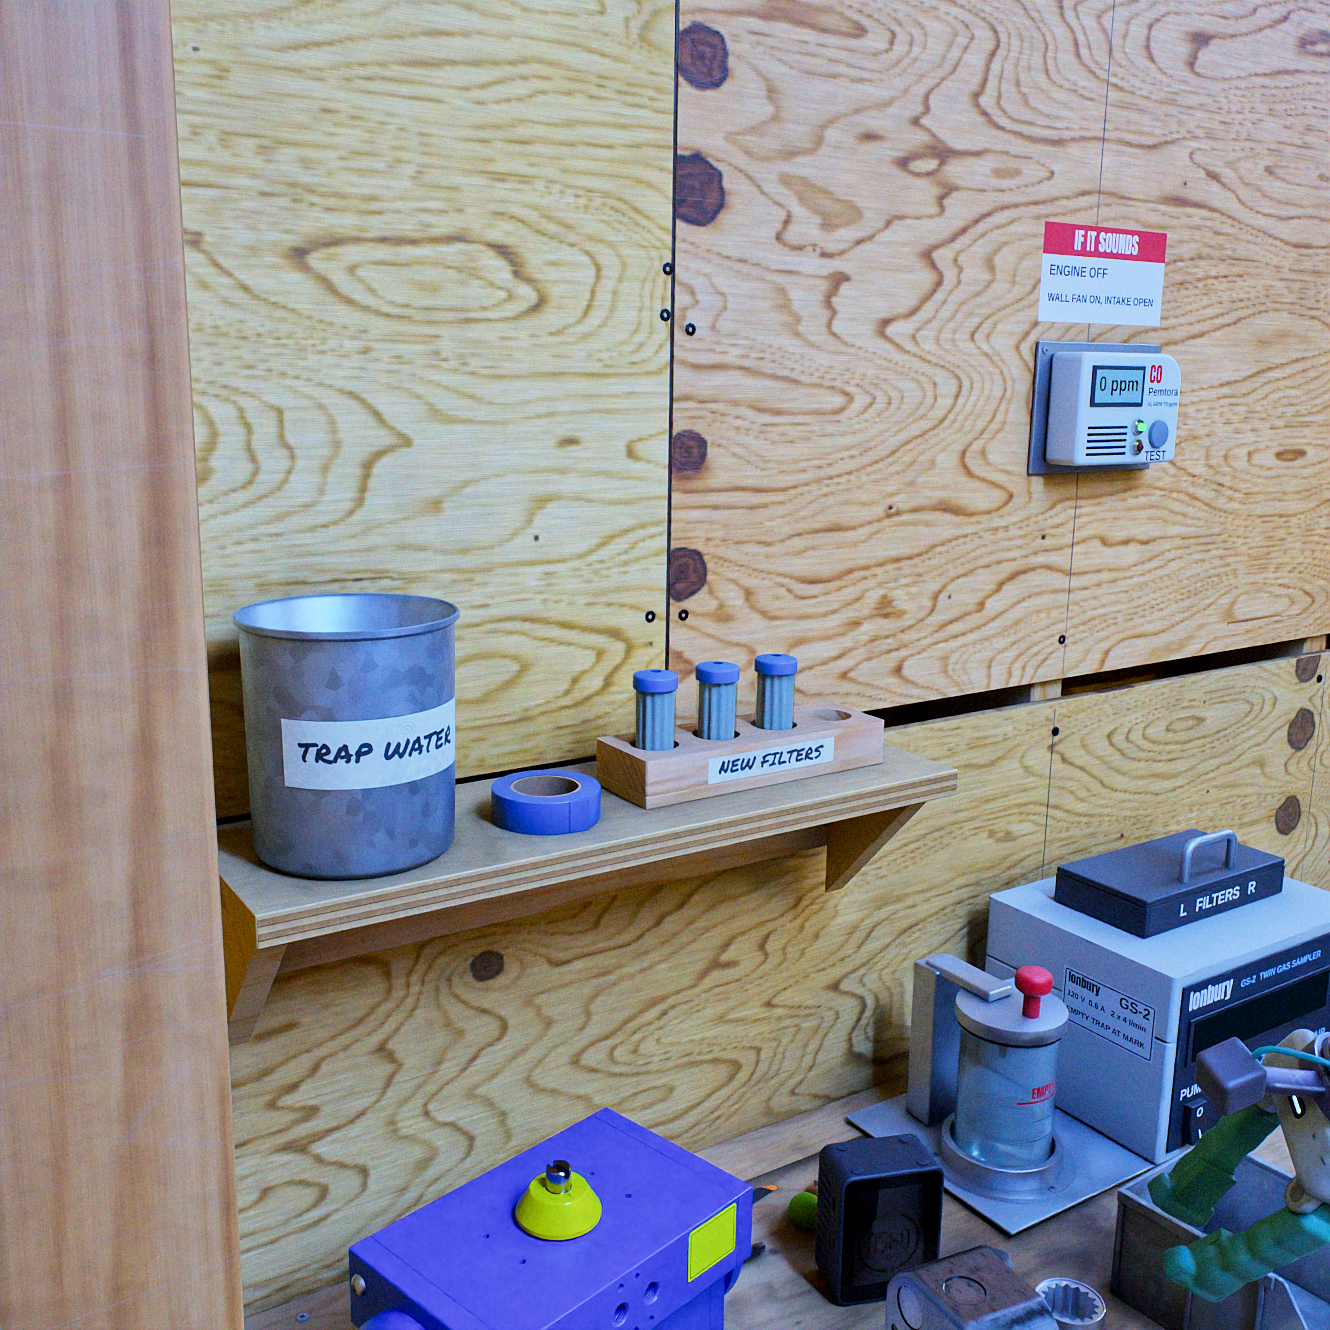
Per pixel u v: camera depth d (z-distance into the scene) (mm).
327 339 748
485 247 789
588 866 736
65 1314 270
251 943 662
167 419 250
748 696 959
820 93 900
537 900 845
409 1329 668
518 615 845
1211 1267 689
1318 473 1297
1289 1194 661
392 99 744
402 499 789
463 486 809
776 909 1011
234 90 698
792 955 1029
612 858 744
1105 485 1129
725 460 911
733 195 877
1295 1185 661
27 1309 266
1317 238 1229
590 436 850
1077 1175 974
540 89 790
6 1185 259
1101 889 1049
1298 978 1038
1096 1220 932
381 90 739
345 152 735
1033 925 1062
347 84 729
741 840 793
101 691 253
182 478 254
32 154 231
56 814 252
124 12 234
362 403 765
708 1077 1004
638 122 829
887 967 1090
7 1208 260
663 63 831
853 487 977
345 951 778
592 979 929
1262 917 1064
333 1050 829
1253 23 1127
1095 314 1083
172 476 253
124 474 248
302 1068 820
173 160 243
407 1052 858
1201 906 1052
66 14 230
